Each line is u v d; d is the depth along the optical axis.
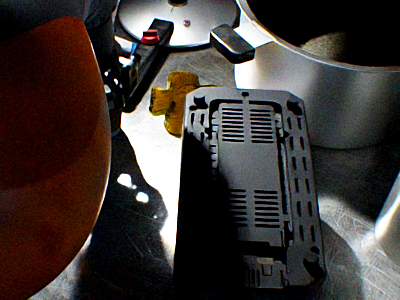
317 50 0.898
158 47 0.911
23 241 0.182
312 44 0.910
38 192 0.180
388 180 0.767
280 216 0.529
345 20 0.954
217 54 0.948
